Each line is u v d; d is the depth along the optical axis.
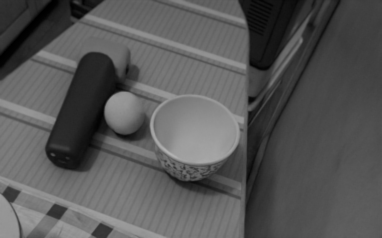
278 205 0.734
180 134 0.381
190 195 0.366
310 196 0.523
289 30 1.147
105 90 0.379
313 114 0.739
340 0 0.980
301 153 0.706
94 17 0.479
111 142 0.388
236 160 0.391
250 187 1.337
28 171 0.363
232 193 0.371
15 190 0.350
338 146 0.482
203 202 0.364
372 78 0.451
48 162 0.370
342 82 0.598
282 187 0.766
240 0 1.065
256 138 1.587
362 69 0.511
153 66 0.447
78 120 0.353
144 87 0.429
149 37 0.471
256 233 0.871
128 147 0.387
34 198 0.348
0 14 1.509
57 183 0.359
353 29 0.673
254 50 1.153
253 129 1.609
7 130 0.384
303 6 1.139
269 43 1.113
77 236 0.334
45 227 0.336
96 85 0.373
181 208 0.358
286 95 1.287
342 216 0.375
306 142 0.700
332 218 0.401
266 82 1.330
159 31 0.478
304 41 1.915
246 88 0.446
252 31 1.111
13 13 1.580
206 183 0.374
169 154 0.316
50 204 0.347
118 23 0.478
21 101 0.403
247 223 1.108
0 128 0.384
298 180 0.641
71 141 0.343
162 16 0.493
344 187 0.401
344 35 0.736
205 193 0.369
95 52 0.392
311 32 1.955
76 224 0.339
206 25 0.492
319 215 0.450
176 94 0.428
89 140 0.367
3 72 1.637
